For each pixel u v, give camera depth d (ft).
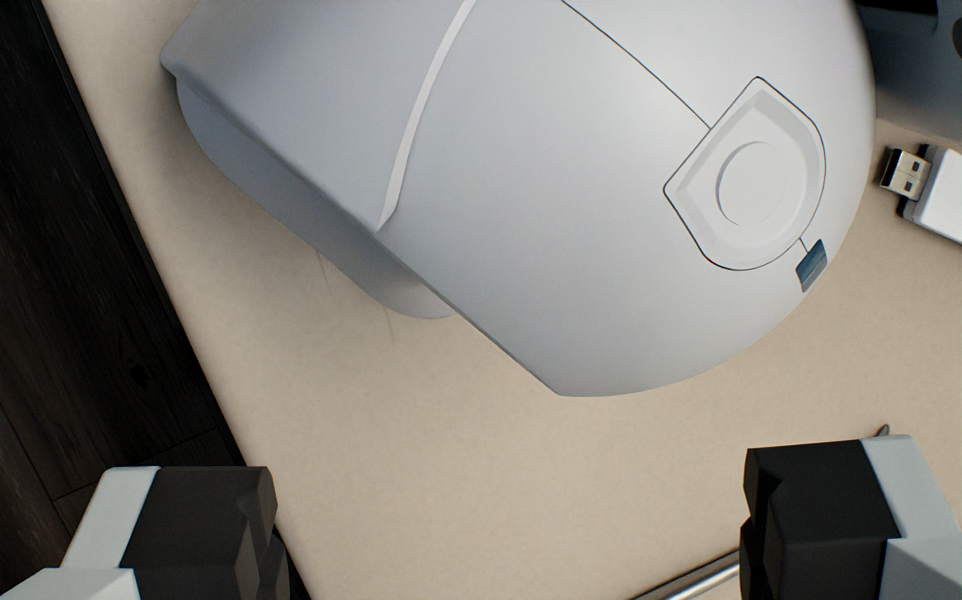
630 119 0.566
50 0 0.937
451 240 0.606
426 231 0.611
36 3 3.600
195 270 1.014
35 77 3.649
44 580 0.315
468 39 0.579
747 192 0.599
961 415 1.286
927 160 1.176
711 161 0.588
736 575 1.211
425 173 0.598
